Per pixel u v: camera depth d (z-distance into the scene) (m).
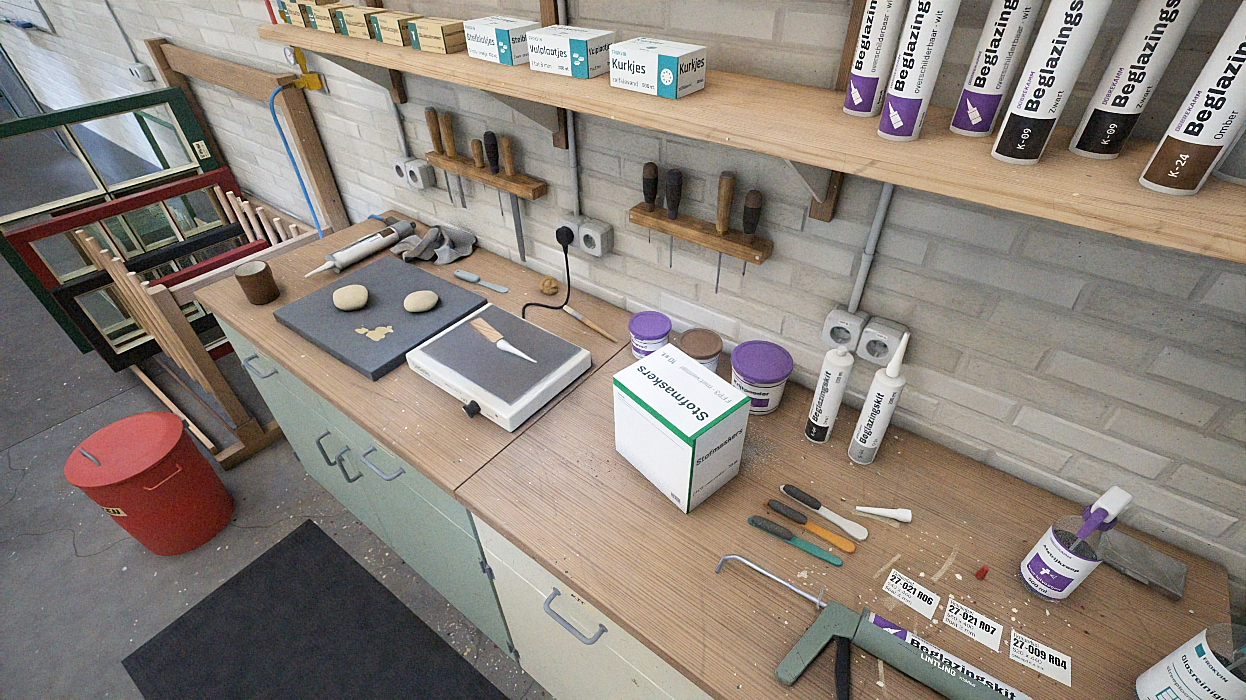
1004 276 0.893
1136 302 0.804
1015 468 1.050
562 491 1.041
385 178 1.912
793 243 1.091
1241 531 0.876
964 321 0.969
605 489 1.043
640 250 1.352
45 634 1.733
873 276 1.026
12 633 1.737
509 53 1.008
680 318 1.393
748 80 0.926
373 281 1.559
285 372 1.458
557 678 1.373
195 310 2.728
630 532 0.973
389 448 1.165
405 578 1.861
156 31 2.464
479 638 1.708
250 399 2.533
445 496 1.150
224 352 2.517
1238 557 0.896
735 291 1.239
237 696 1.585
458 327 1.341
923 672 0.755
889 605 0.868
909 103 0.667
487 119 1.448
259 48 1.977
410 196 1.872
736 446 0.997
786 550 0.942
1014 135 0.621
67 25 3.188
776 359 1.155
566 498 1.029
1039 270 0.860
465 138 1.542
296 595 1.811
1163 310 0.789
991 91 0.671
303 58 1.764
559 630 1.148
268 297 1.525
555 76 0.961
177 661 1.659
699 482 0.966
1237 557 0.897
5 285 3.310
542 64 0.978
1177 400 0.836
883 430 1.021
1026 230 0.844
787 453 1.104
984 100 0.678
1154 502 0.931
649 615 0.861
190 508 1.878
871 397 0.991
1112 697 0.766
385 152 1.824
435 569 1.589
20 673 1.646
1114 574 0.903
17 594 1.834
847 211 0.996
